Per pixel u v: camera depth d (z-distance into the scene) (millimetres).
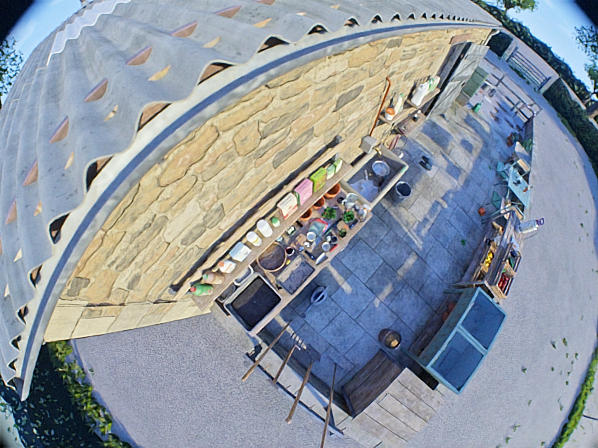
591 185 3576
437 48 1235
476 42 1862
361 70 932
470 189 3101
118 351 2386
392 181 2187
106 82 294
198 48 313
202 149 646
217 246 1334
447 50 1421
